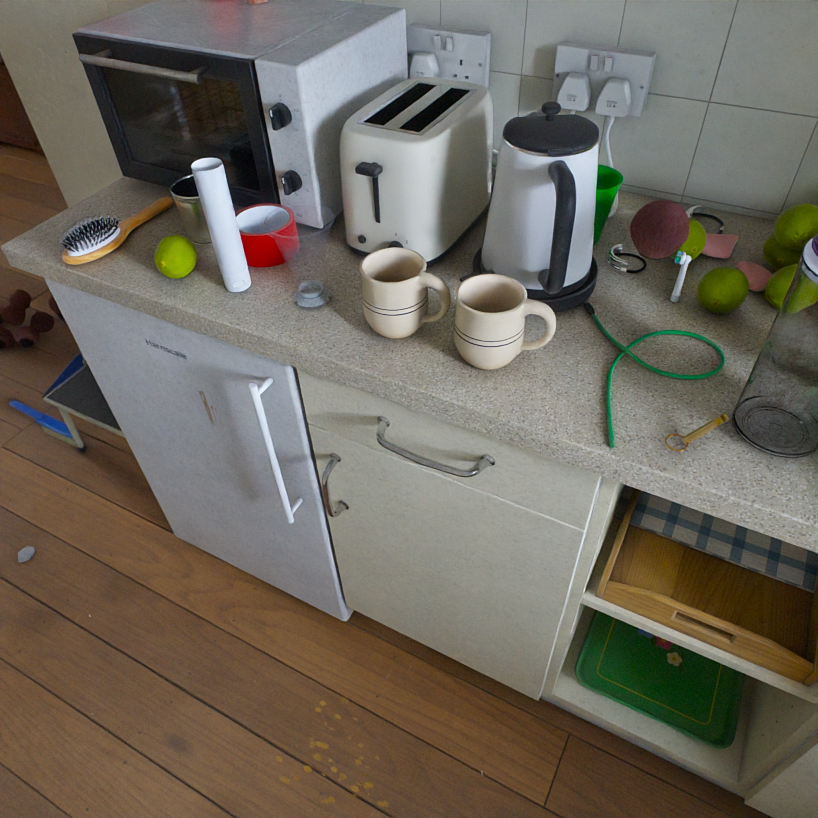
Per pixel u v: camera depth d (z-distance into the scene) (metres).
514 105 1.135
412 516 1.053
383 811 1.277
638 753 1.332
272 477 1.198
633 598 0.982
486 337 0.771
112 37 1.011
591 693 1.274
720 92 0.975
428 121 0.962
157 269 1.011
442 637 1.303
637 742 1.335
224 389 1.073
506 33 1.065
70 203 1.981
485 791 1.292
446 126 0.892
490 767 1.323
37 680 1.478
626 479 0.730
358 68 0.997
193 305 0.941
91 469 1.917
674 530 1.090
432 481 0.961
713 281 0.859
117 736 1.391
